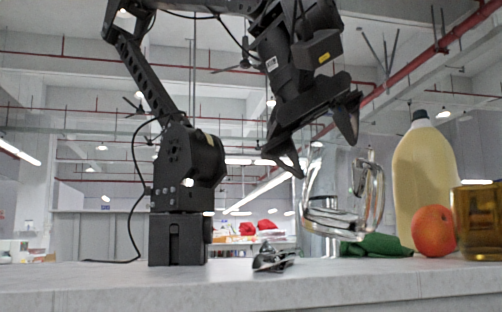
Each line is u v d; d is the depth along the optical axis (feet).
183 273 1.302
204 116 36.140
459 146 42.916
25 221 30.787
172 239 1.722
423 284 1.173
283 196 71.043
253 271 1.325
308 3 1.364
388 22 19.736
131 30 20.046
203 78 27.104
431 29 20.591
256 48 1.541
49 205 32.602
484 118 39.416
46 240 31.874
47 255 23.602
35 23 23.651
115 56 25.796
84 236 2.714
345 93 1.409
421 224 1.746
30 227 30.807
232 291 1.024
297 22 1.398
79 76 25.260
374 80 30.749
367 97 27.167
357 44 27.297
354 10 18.934
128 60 2.299
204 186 1.926
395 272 1.158
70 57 21.634
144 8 2.322
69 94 33.385
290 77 1.435
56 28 24.271
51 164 32.900
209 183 1.904
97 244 2.737
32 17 23.014
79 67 25.060
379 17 19.375
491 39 18.135
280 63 1.457
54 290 0.919
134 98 34.772
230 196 68.527
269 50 1.476
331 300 1.089
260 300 1.039
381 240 1.948
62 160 51.349
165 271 1.403
